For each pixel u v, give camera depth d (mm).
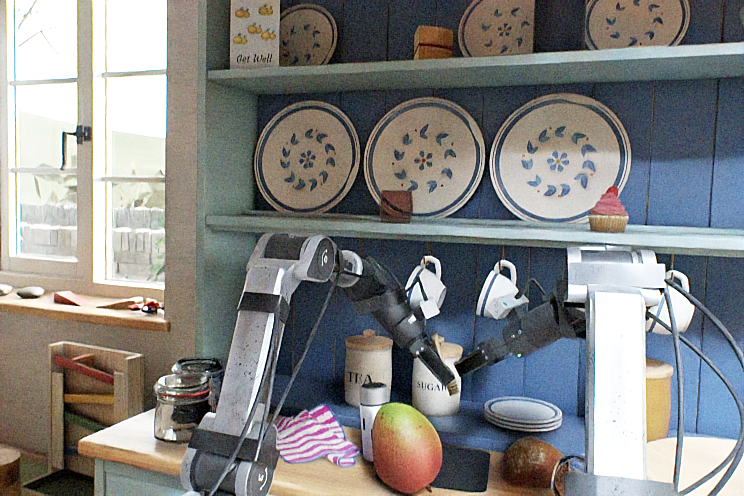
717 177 1183
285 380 1493
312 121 1466
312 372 1509
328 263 876
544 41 1125
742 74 1136
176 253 1647
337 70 1231
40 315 1798
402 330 1082
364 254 1445
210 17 1338
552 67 1123
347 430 1245
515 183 1290
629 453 603
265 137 1496
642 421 609
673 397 1230
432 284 1194
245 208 1498
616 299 644
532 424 1196
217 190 1392
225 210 1424
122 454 1121
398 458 945
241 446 738
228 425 762
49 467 1674
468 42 1307
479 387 1367
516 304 1017
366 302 1089
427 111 1366
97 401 1600
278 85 1385
